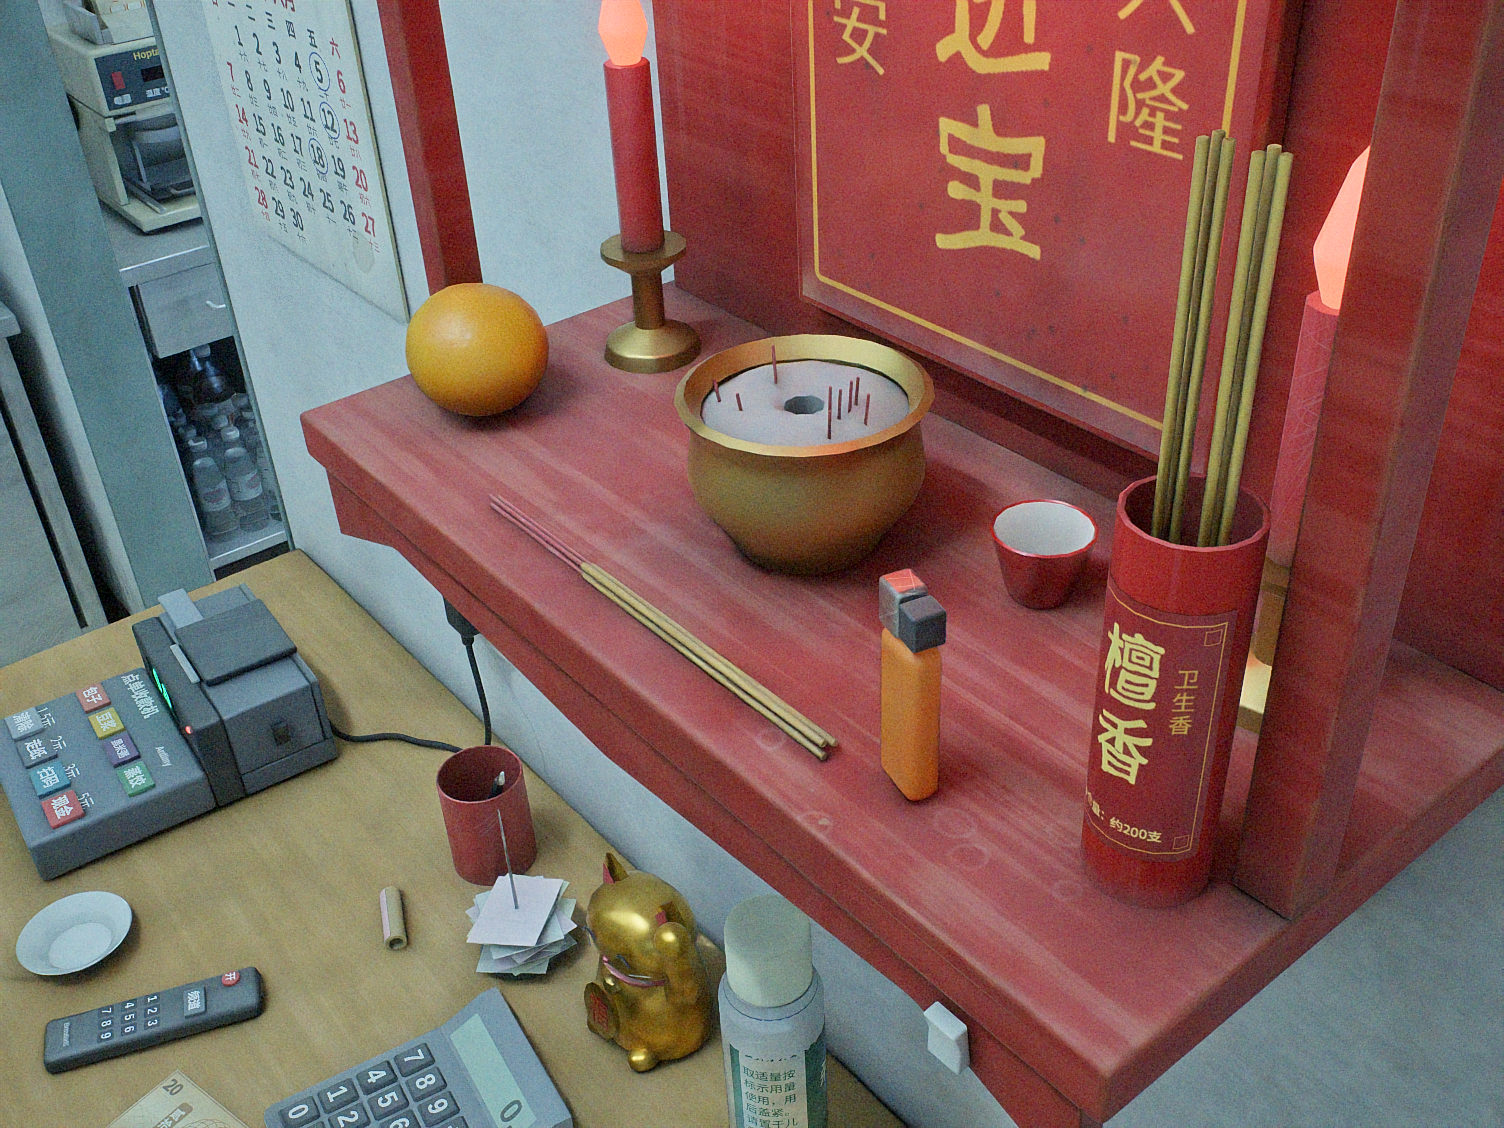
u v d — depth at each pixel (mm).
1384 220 335
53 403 2664
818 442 571
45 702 1513
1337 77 489
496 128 981
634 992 1082
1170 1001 426
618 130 714
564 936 1184
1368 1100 685
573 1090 1099
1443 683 535
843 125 670
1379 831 477
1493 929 591
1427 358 345
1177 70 521
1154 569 391
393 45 691
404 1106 1076
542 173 956
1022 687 545
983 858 476
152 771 1341
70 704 1427
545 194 964
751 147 750
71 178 2320
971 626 577
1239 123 510
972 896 463
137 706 1419
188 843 1334
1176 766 422
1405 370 346
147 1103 1107
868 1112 1072
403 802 1364
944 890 465
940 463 679
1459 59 308
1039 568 565
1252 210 343
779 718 532
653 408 736
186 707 1337
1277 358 550
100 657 1572
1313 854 434
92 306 2422
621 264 741
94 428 2508
